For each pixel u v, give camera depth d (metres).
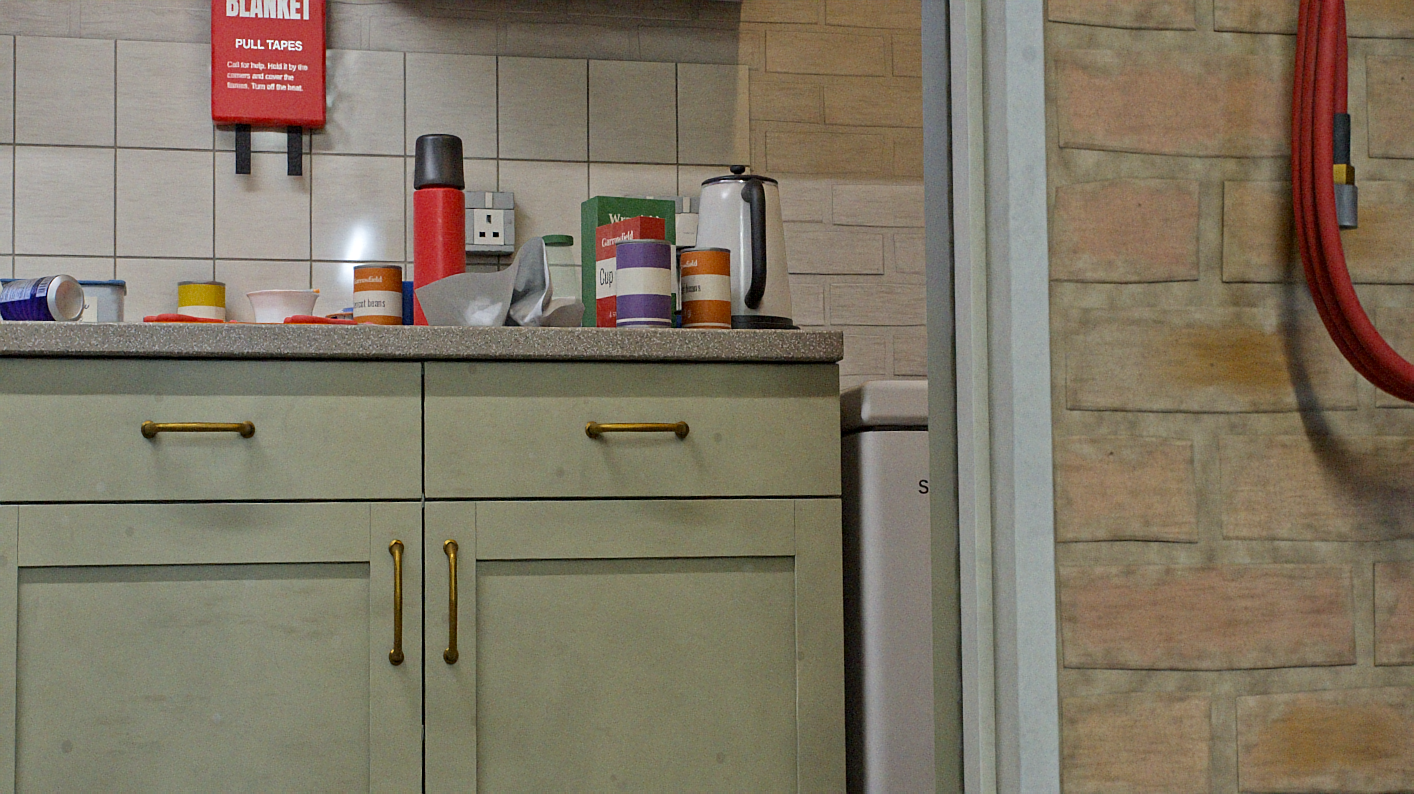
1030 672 1.492
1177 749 1.513
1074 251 1.521
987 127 1.554
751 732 3.217
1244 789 1.521
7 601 3.000
